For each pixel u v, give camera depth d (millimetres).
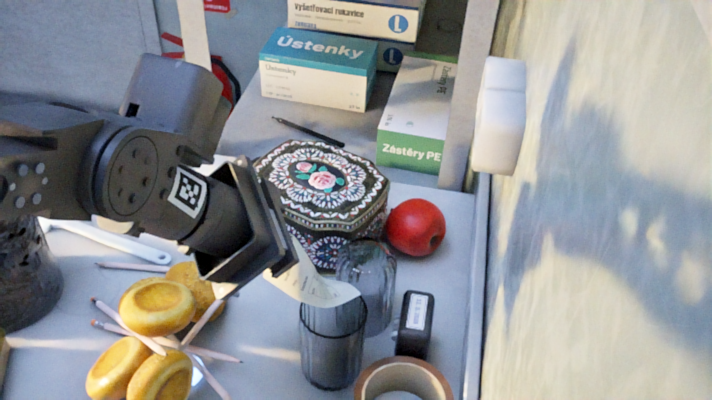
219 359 661
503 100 630
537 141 518
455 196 907
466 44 794
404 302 666
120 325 716
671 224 209
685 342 185
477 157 632
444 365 698
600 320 270
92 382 619
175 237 473
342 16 1157
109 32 2042
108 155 353
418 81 1073
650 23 266
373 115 1116
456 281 789
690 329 183
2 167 302
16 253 657
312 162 795
